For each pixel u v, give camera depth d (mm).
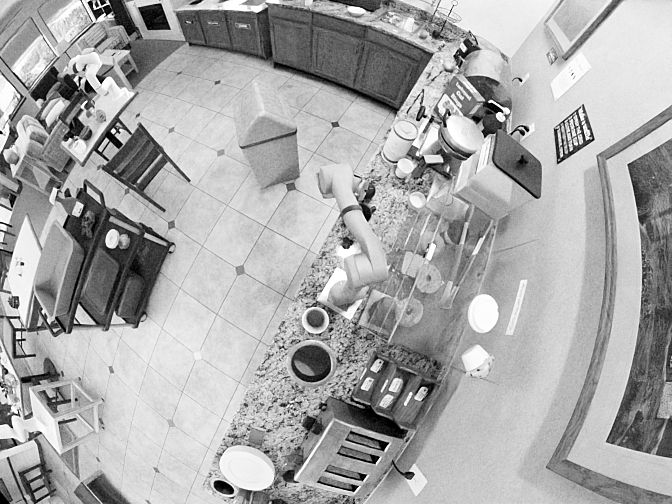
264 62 2282
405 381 776
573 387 293
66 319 682
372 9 1457
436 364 833
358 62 1828
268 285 1745
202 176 1866
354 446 582
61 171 1493
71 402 964
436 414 679
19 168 824
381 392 749
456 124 903
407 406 671
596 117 445
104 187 1689
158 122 1936
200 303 1635
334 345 855
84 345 1297
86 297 1008
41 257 607
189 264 1688
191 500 1090
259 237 1818
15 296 596
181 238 1723
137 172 1233
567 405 280
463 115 1024
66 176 1610
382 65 1753
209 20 1752
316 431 607
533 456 269
